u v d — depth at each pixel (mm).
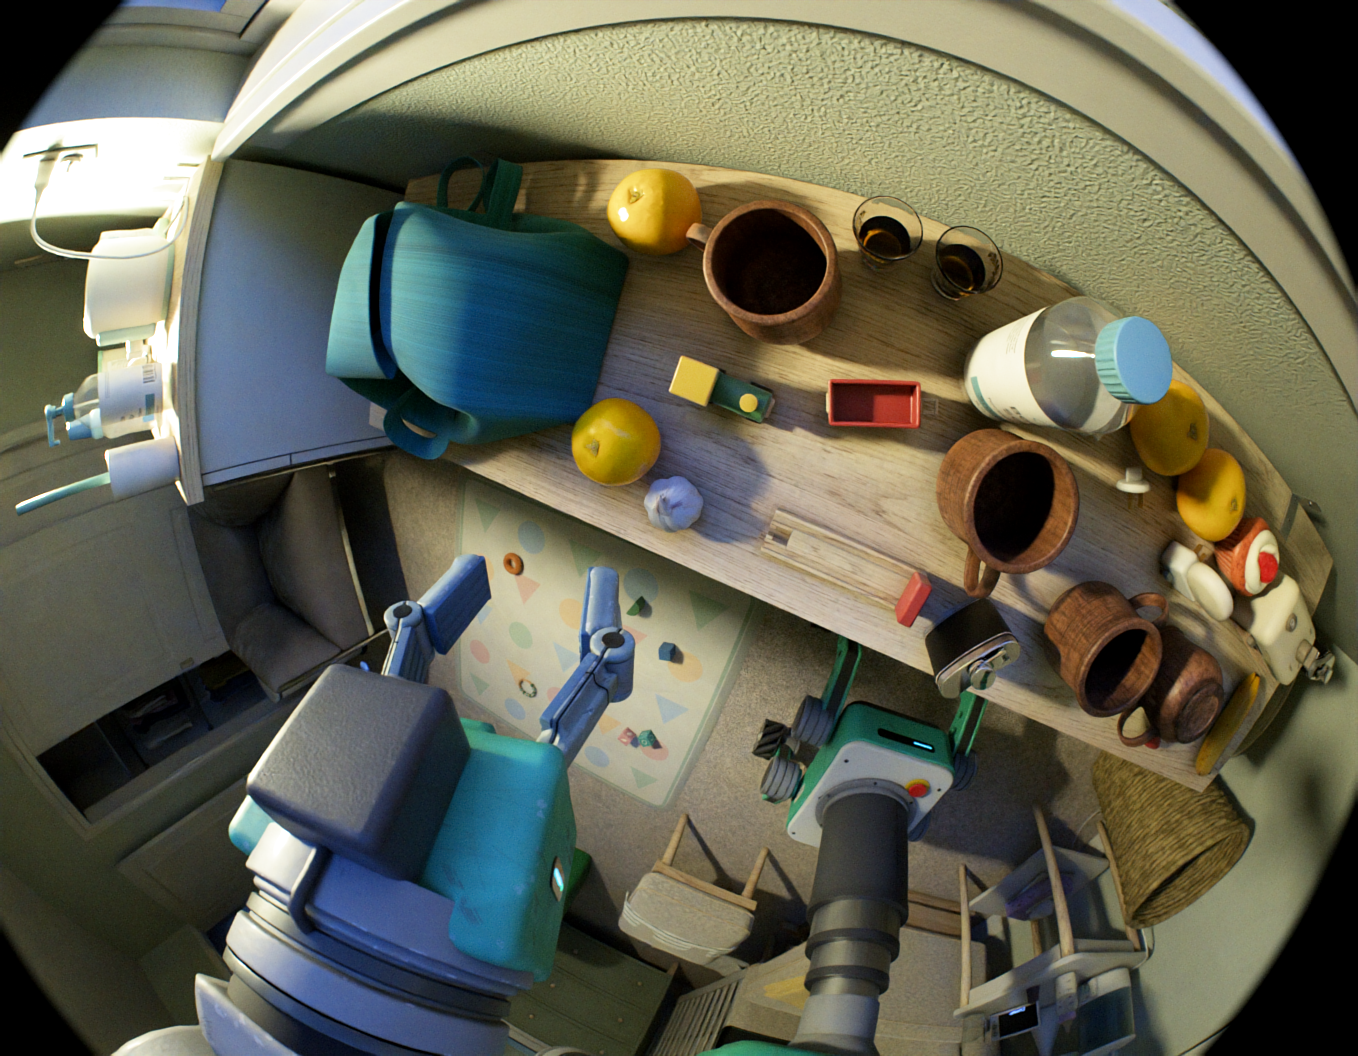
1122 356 92
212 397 375
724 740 1241
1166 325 156
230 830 53
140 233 413
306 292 439
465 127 289
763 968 1192
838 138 206
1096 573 256
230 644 1267
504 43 144
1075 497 187
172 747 1539
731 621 1104
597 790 1572
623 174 323
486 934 52
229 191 254
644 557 1152
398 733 64
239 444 441
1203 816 281
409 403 443
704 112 225
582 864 1724
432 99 226
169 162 179
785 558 367
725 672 1157
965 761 633
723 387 317
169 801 1148
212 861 1312
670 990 2032
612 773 1486
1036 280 218
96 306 188
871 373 303
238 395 412
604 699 130
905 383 260
